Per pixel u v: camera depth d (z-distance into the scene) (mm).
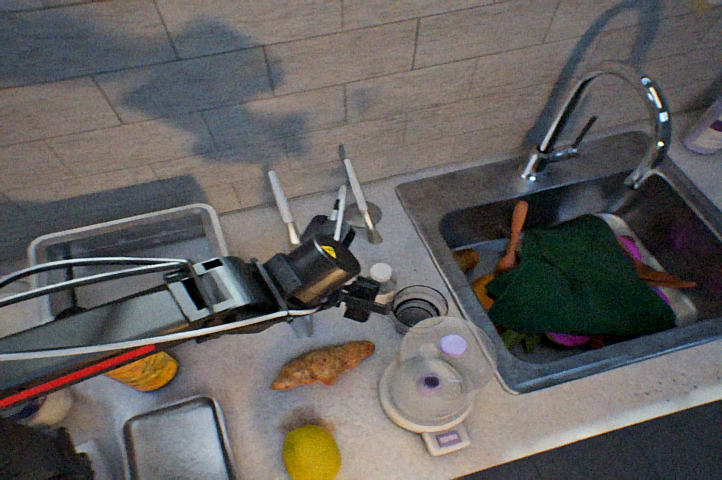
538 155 1005
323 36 712
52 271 793
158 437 807
